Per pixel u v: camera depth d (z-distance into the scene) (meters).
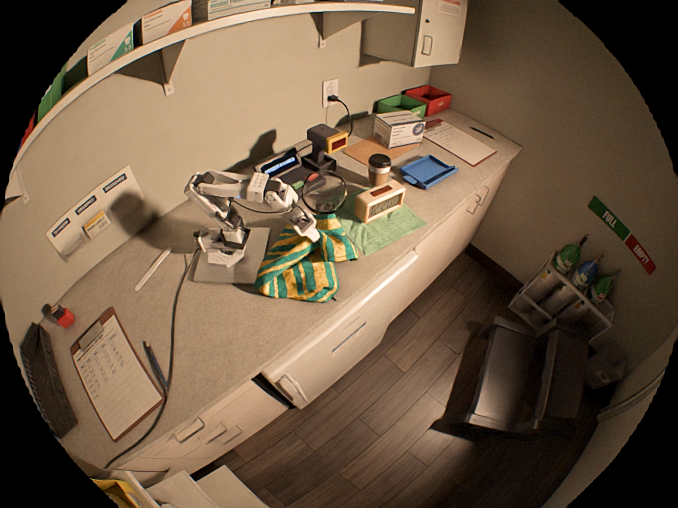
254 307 0.644
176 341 0.579
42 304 0.528
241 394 0.669
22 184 0.301
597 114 0.725
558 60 0.706
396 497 1.006
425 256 1.085
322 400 1.328
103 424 0.410
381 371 1.427
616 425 0.790
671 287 0.627
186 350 0.569
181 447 0.624
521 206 1.372
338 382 1.387
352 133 1.087
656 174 0.557
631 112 0.523
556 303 1.347
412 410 1.301
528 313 1.614
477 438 1.184
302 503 0.978
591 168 0.916
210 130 0.749
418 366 1.444
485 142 1.132
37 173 0.352
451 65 1.151
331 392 1.355
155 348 0.562
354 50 0.880
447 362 1.455
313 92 0.917
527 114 1.035
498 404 1.118
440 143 1.076
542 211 1.280
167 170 0.726
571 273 1.302
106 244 0.689
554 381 0.994
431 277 1.512
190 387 0.520
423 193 0.889
